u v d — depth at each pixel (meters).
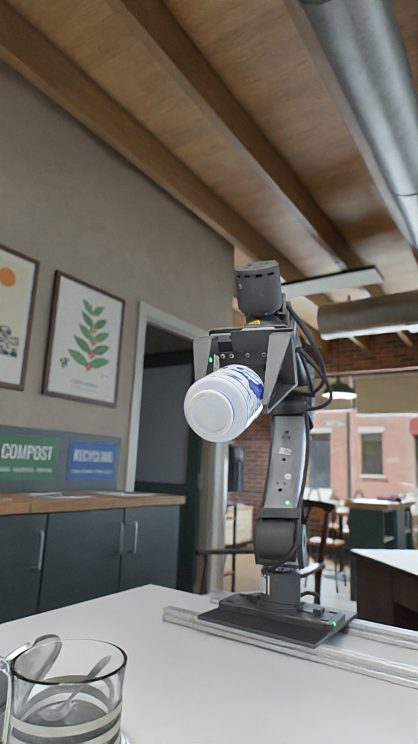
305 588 4.763
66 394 2.451
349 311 4.677
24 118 2.394
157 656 0.628
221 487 3.662
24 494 2.022
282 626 0.689
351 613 0.768
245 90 2.610
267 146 2.981
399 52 1.753
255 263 0.663
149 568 2.214
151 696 0.518
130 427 2.850
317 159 3.159
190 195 3.306
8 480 2.141
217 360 0.590
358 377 7.039
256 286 0.619
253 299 0.626
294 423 0.875
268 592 0.735
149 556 2.220
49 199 2.486
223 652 0.651
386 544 4.360
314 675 0.590
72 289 2.545
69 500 1.845
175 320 3.309
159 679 0.560
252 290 0.623
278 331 0.562
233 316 6.141
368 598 2.174
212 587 3.435
